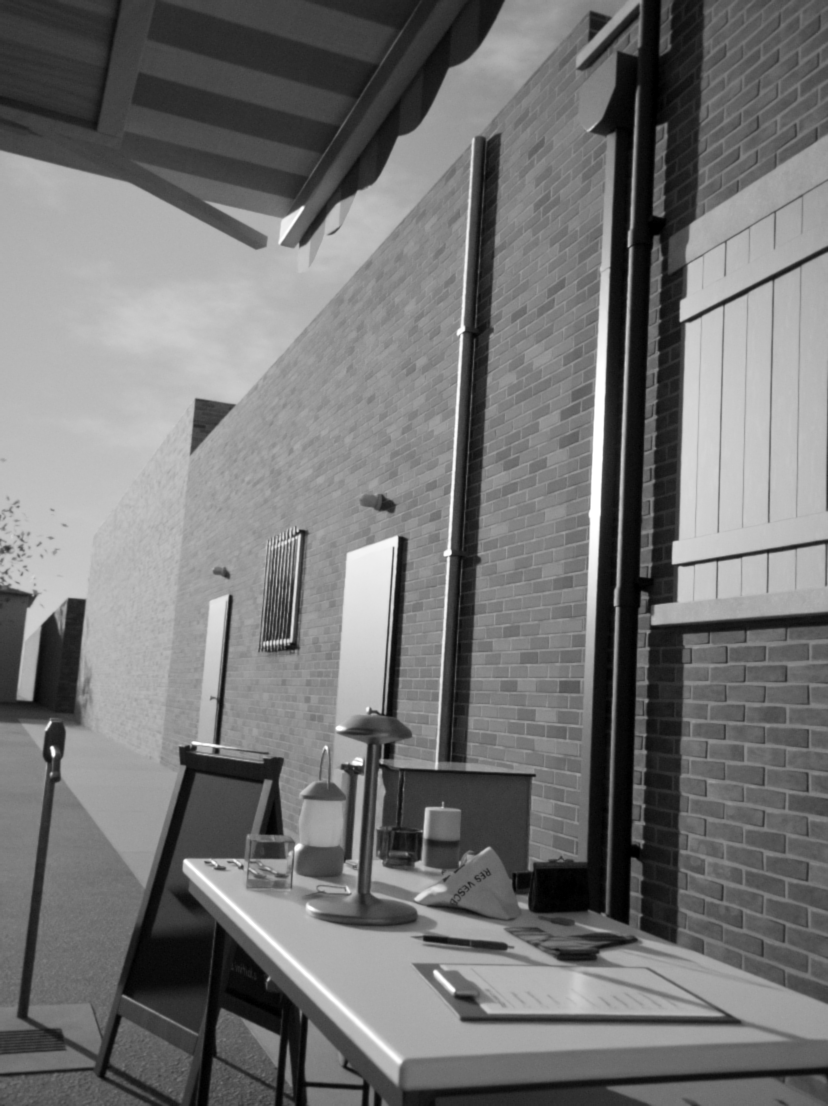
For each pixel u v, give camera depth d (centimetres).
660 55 471.5
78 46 134.3
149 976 301.9
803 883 336.4
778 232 380.3
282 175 207.2
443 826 219.6
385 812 332.0
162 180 199.5
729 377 396.8
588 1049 107.1
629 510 433.9
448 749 592.9
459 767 342.2
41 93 145.7
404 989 124.4
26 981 351.0
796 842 340.8
